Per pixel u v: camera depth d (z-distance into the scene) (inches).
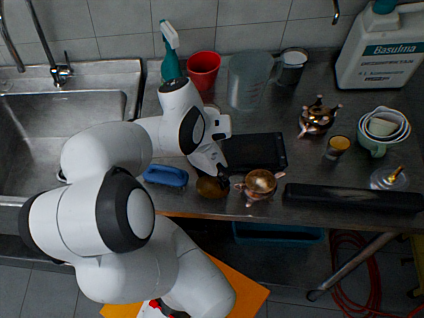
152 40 50.40
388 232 39.93
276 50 47.86
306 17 43.25
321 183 39.89
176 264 25.47
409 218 35.98
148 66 53.73
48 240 21.09
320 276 59.35
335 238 69.15
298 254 61.80
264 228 65.18
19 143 69.53
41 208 21.35
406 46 37.95
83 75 57.90
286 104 45.75
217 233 67.12
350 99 43.79
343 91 44.54
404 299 62.15
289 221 39.23
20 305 79.67
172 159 46.26
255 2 42.93
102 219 18.43
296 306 65.85
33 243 22.14
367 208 37.30
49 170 64.66
